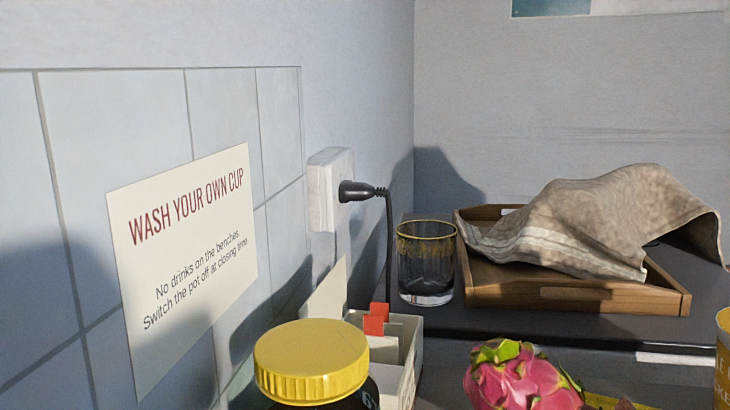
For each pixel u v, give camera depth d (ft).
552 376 1.244
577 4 5.557
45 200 0.598
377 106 3.328
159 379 0.839
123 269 0.740
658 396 1.562
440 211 6.419
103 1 0.745
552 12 5.617
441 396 1.577
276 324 1.396
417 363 1.544
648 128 5.772
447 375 1.683
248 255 1.189
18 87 0.558
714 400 1.356
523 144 6.042
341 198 1.751
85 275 0.666
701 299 2.142
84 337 0.667
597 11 5.542
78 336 0.657
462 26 5.819
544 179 6.106
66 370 0.638
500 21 5.740
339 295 1.585
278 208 1.387
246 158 1.163
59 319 0.624
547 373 1.244
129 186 0.748
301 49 1.685
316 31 1.856
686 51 5.514
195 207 0.940
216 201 1.022
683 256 2.611
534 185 6.143
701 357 1.828
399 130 4.656
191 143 0.922
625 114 5.774
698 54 5.503
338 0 2.181
